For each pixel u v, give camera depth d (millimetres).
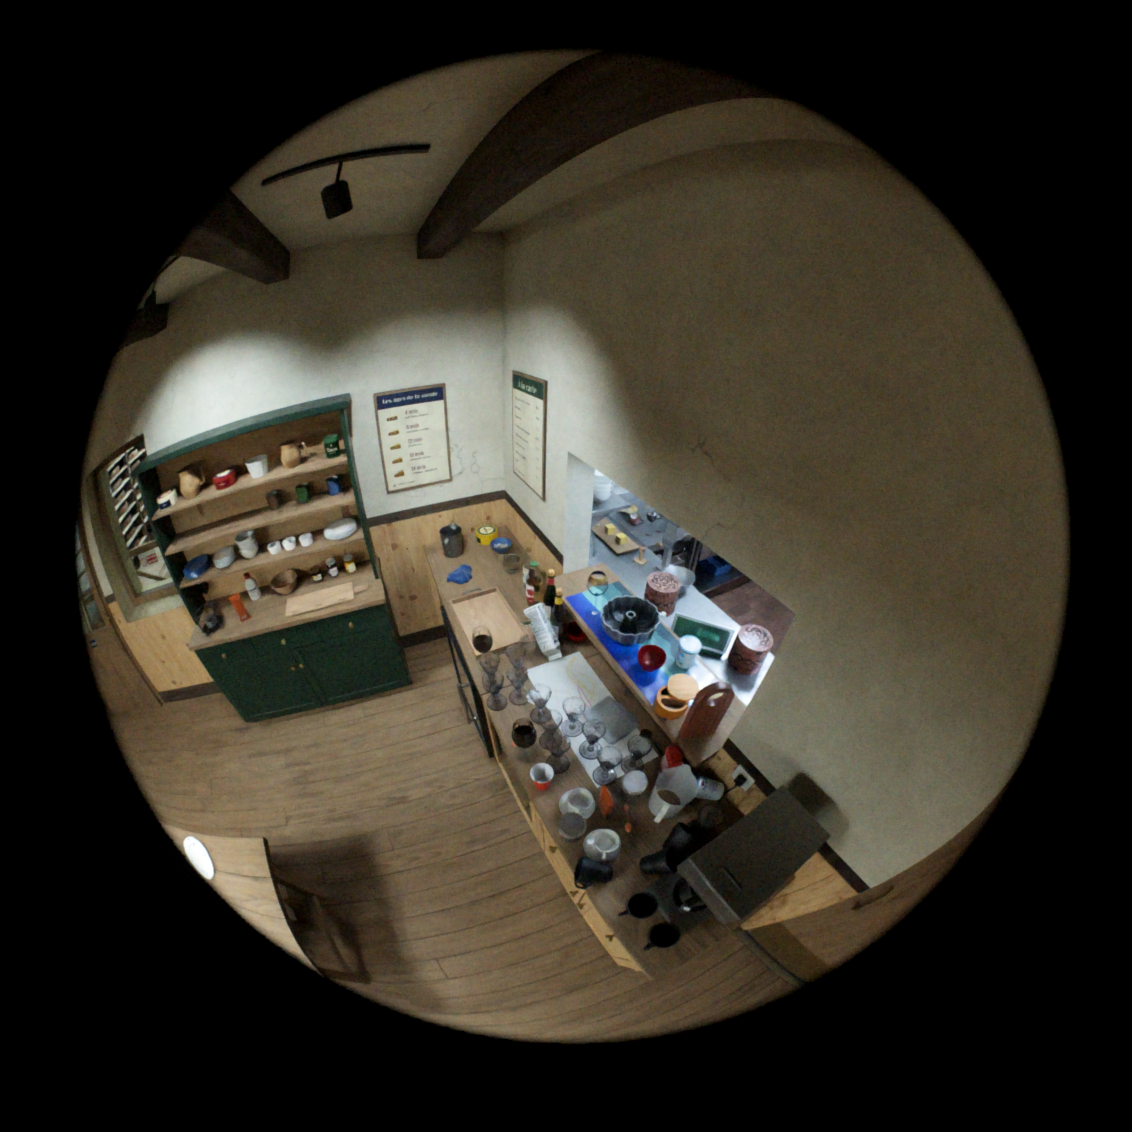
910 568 560
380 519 2336
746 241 665
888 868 526
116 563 1379
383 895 1312
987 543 397
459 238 1291
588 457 1577
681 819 1123
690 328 922
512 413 2195
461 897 1403
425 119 433
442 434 2259
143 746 1313
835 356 600
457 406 2231
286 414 1505
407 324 1829
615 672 1726
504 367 2203
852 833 680
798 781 875
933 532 503
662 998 858
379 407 1982
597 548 2639
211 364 1312
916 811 503
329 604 1972
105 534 1225
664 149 654
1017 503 321
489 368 2202
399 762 2081
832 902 684
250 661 1801
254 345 1422
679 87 215
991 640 391
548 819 1127
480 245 1759
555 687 1640
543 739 1407
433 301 1827
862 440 604
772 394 769
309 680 2089
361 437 2026
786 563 848
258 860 802
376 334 1772
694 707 1162
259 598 1964
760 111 310
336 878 1312
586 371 1432
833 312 564
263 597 1977
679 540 2342
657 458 1198
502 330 2109
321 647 2035
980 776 346
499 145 539
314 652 2031
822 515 732
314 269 1390
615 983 989
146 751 1301
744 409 853
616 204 977
